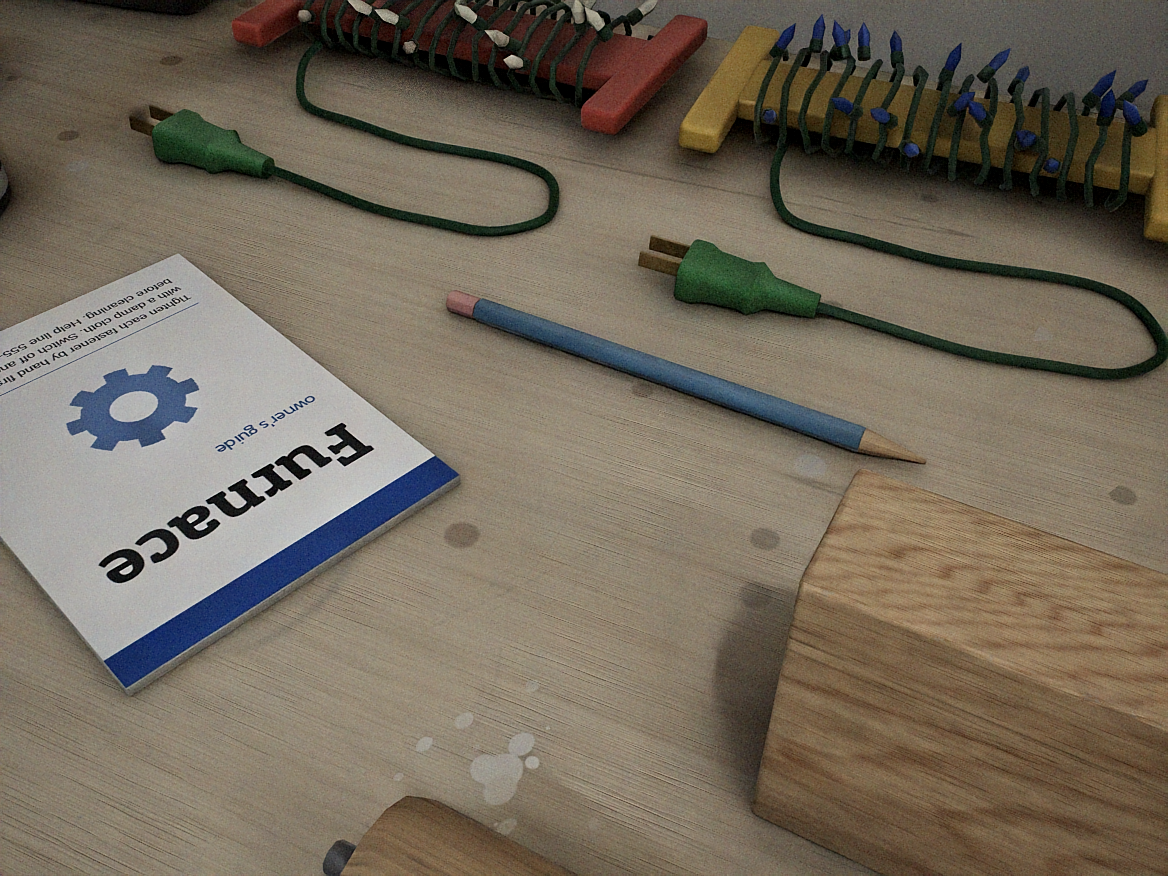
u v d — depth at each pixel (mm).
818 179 506
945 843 254
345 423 382
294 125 536
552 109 550
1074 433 389
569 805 287
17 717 304
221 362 404
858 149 526
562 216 482
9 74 570
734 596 336
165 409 386
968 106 476
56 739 299
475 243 467
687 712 307
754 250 466
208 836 280
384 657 319
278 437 377
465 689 312
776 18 604
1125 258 464
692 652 321
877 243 464
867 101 511
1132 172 470
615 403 397
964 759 233
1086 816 226
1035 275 451
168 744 298
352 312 433
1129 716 205
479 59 552
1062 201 495
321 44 561
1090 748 214
